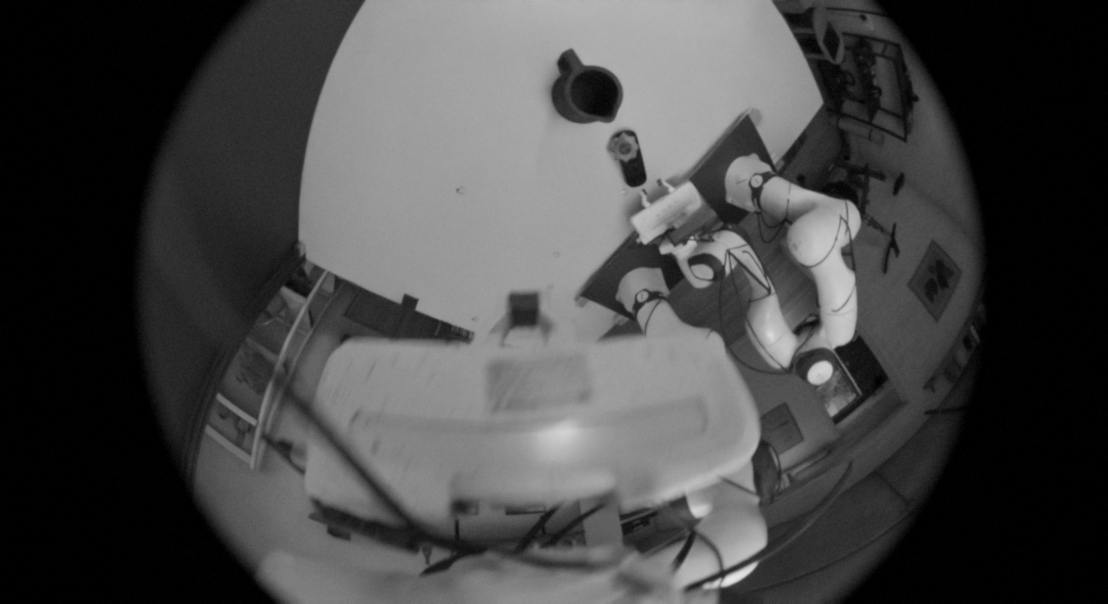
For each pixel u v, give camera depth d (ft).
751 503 0.647
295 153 1.162
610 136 1.790
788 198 1.331
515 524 3.531
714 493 0.851
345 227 1.910
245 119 0.415
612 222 2.341
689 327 1.894
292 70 0.552
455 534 2.751
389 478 0.171
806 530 1.518
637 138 1.722
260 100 0.451
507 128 1.662
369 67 1.052
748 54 1.184
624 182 2.078
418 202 1.934
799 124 1.599
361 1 0.566
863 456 1.770
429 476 0.187
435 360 0.302
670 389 0.299
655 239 2.023
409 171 1.735
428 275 2.465
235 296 0.898
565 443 0.246
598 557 0.185
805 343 1.364
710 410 0.271
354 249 2.090
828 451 4.138
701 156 1.936
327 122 1.219
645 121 1.713
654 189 2.145
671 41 1.220
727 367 0.315
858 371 8.873
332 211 1.764
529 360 0.321
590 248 2.514
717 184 1.986
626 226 2.387
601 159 1.919
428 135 1.577
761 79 1.339
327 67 0.868
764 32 0.960
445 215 2.065
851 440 3.553
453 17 0.969
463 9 0.938
